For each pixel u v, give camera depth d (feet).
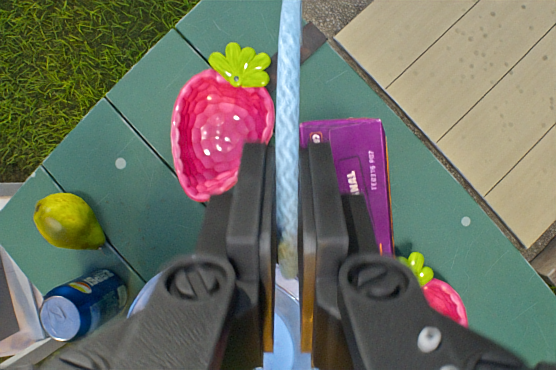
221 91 1.707
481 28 3.460
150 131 1.837
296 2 0.377
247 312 0.232
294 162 0.330
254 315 0.238
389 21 3.488
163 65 1.826
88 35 3.692
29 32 3.712
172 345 0.188
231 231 0.243
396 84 3.503
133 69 1.831
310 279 0.256
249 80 1.620
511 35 3.451
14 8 3.711
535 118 3.466
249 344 0.245
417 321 0.199
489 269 1.801
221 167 1.767
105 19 3.681
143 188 1.845
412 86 3.499
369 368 0.178
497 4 3.447
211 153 1.784
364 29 3.498
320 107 1.807
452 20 3.468
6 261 3.043
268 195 0.282
